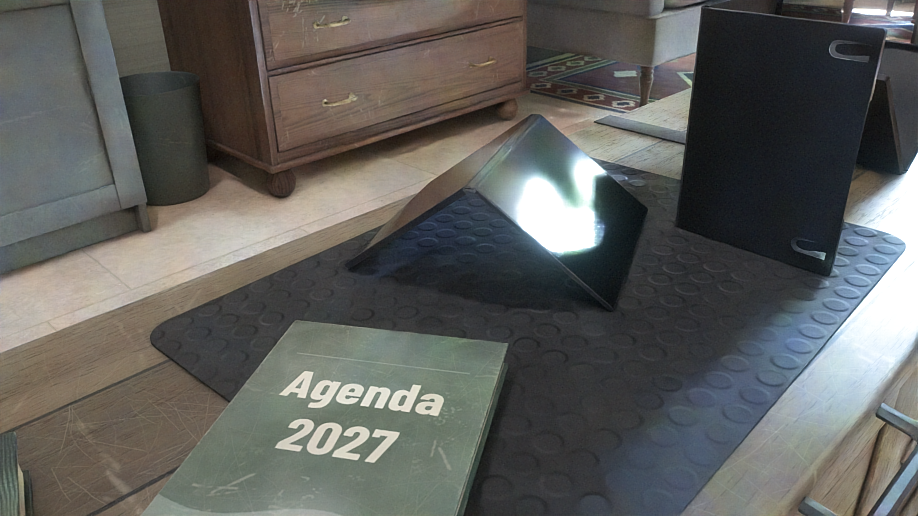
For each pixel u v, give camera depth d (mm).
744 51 587
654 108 1021
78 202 1738
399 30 2139
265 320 565
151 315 580
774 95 581
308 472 396
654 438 440
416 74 2234
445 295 591
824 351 516
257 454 409
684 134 916
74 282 1676
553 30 2755
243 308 581
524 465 423
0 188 1621
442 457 404
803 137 576
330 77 2026
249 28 1841
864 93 534
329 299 589
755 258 632
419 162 2292
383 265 637
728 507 395
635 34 2521
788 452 430
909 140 803
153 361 525
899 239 656
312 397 452
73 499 412
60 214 1718
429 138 2488
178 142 1979
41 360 530
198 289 613
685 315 556
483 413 435
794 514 409
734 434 441
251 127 2003
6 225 1646
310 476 393
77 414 476
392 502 376
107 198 1781
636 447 433
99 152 1742
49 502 410
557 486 408
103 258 1777
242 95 1979
